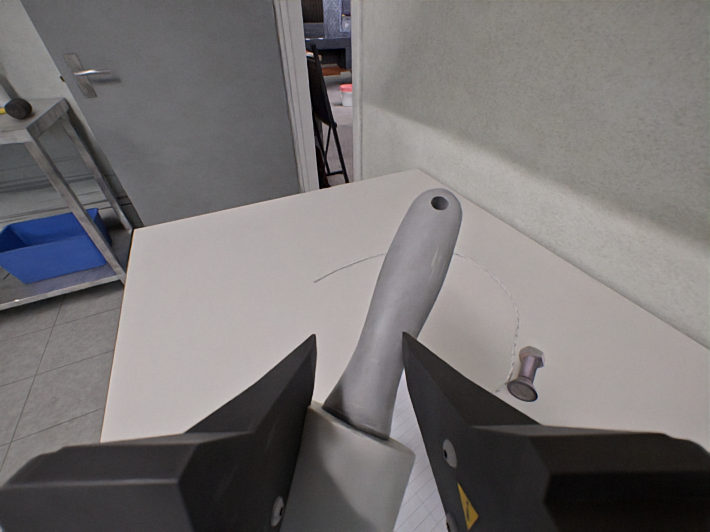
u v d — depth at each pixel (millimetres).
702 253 327
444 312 389
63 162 1579
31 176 1557
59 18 1131
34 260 1416
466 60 528
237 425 69
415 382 102
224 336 364
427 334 363
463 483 71
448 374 88
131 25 1225
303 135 1841
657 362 331
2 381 1299
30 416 1184
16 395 1250
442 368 92
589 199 413
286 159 1836
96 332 1493
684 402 297
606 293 411
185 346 354
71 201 1259
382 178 701
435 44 581
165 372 329
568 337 357
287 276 445
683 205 329
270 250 495
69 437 1123
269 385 85
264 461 72
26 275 1444
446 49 561
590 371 323
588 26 359
